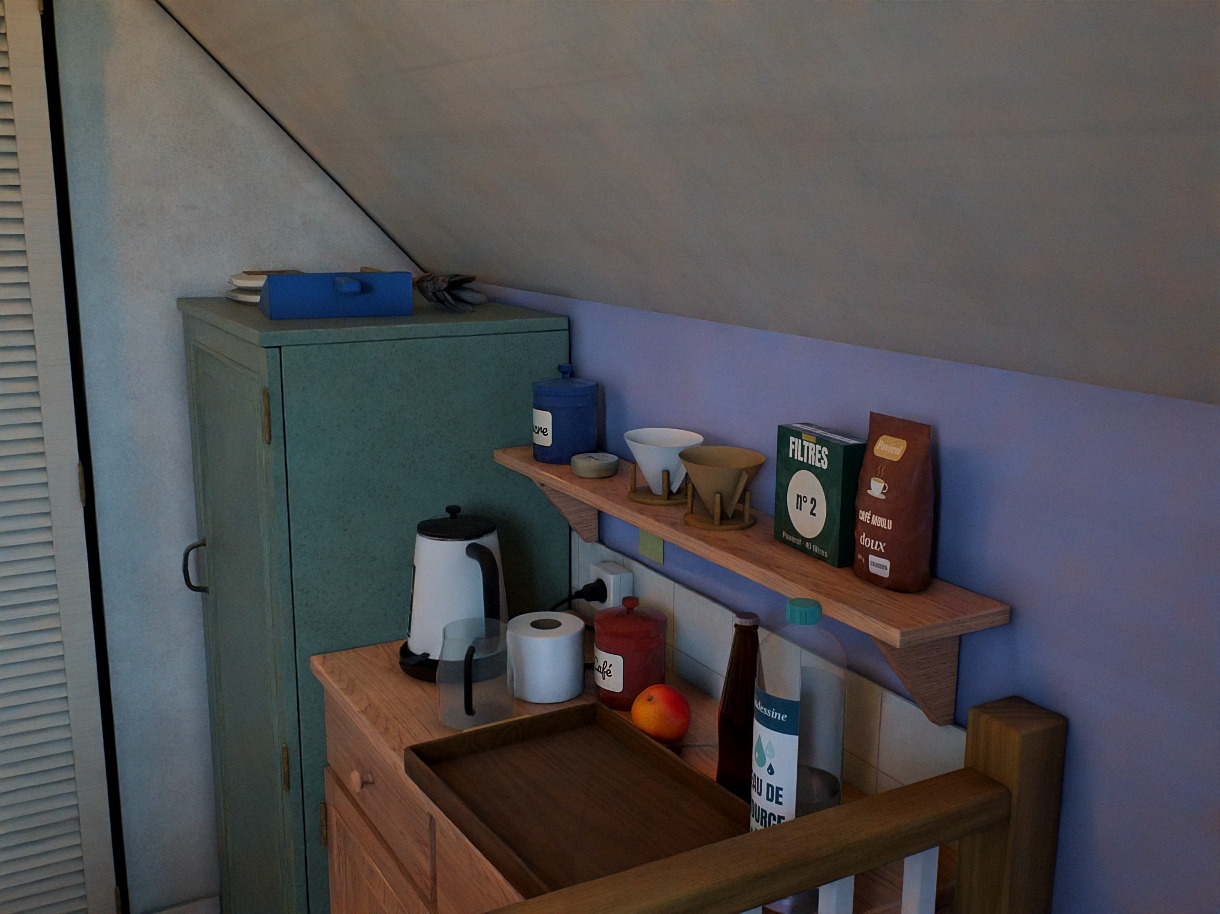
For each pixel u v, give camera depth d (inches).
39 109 83.52
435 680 64.86
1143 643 44.01
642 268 66.49
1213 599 41.39
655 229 60.71
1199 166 32.14
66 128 86.65
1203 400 40.90
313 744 76.38
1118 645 44.96
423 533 70.19
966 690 51.99
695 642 69.50
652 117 50.93
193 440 92.94
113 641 94.84
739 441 64.86
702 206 54.81
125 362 91.49
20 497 87.58
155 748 98.01
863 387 55.84
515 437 79.33
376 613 76.83
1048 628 47.76
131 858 98.72
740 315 62.53
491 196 73.75
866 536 51.11
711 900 40.09
